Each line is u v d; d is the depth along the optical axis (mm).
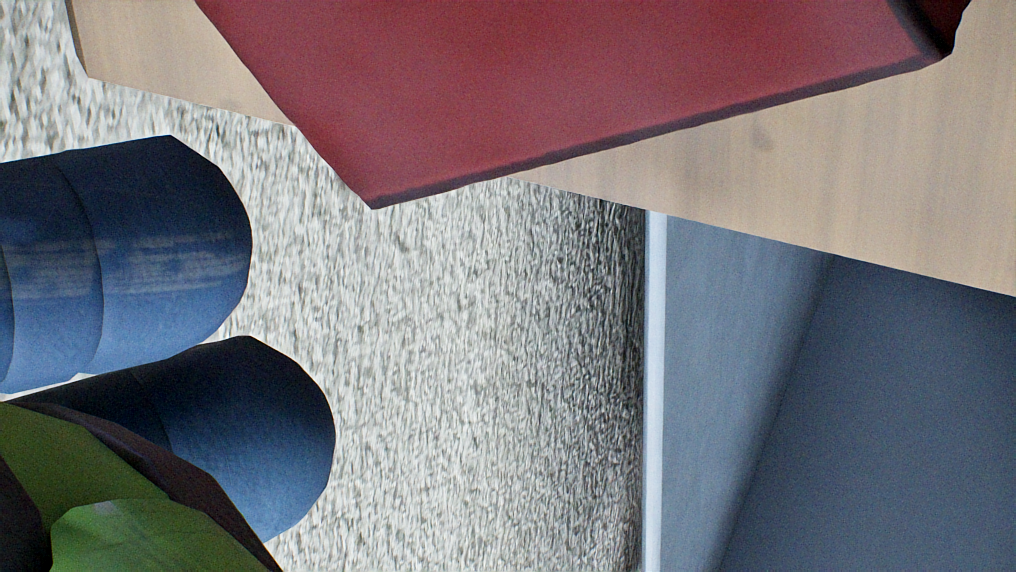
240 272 157
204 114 486
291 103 285
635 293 904
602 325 865
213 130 493
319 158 554
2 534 69
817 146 335
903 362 997
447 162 283
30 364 150
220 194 156
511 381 763
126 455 82
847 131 331
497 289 723
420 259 644
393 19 269
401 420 662
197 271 154
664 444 768
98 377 168
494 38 266
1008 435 971
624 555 1001
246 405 166
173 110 472
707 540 890
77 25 369
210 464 164
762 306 884
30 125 417
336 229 576
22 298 148
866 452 968
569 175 356
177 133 476
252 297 535
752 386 905
